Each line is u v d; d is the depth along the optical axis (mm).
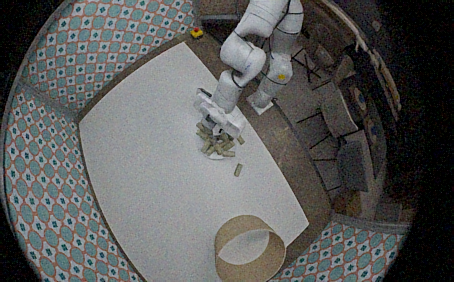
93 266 287
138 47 770
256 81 786
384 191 1141
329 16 1192
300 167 657
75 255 235
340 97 829
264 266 443
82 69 559
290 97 1678
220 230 560
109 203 615
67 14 210
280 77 448
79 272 181
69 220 337
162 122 725
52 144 425
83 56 501
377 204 1112
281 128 711
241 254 552
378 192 1184
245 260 541
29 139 226
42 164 298
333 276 207
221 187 643
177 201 629
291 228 573
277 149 684
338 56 1786
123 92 783
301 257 499
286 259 524
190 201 629
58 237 204
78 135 722
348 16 1099
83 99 728
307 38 2043
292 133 703
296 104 1654
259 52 242
